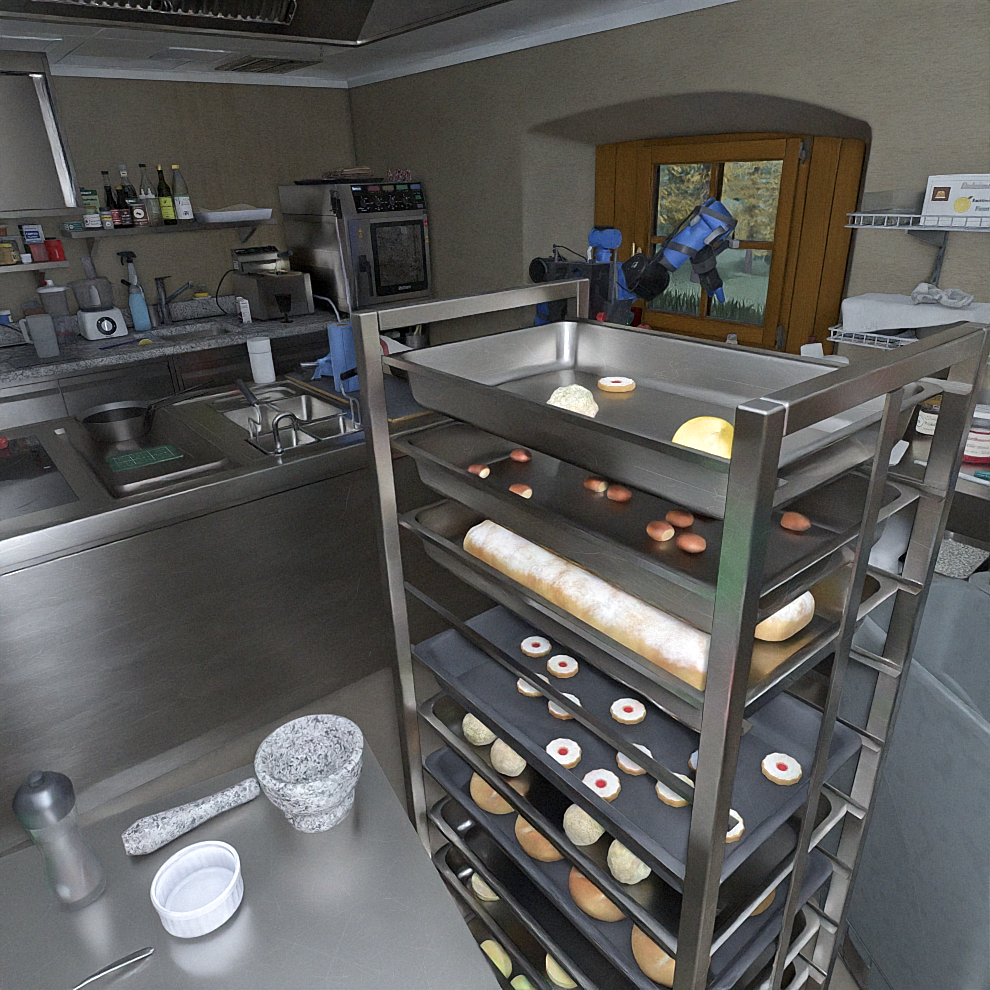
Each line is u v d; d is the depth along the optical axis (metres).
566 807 1.001
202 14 2.797
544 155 3.447
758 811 0.851
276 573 2.141
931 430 2.008
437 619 2.622
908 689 1.193
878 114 2.202
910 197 2.198
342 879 0.810
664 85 2.740
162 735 2.066
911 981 1.287
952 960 1.171
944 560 2.021
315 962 0.725
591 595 0.800
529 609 0.814
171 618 1.976
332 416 2.424
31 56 3.132
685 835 0.824
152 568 1.900
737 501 0.492
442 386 0.821
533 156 3.442
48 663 1.806
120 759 2.007
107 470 1.945
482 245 3.847
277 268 4.285
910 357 0.572
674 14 2.621
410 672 1.061
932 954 1.215
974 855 1.094
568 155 3.463
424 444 0.951
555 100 3.175
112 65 3.577
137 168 3.849
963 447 0.715
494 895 1.229
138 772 2.108
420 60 3.760
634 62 2.812
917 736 1.184
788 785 0.885
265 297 4.014
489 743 1.118
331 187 3.815
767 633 0.776
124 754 2.010
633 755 0.706
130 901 0.794
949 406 0.699
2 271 3.400
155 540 1.883
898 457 1.891
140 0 2.650
